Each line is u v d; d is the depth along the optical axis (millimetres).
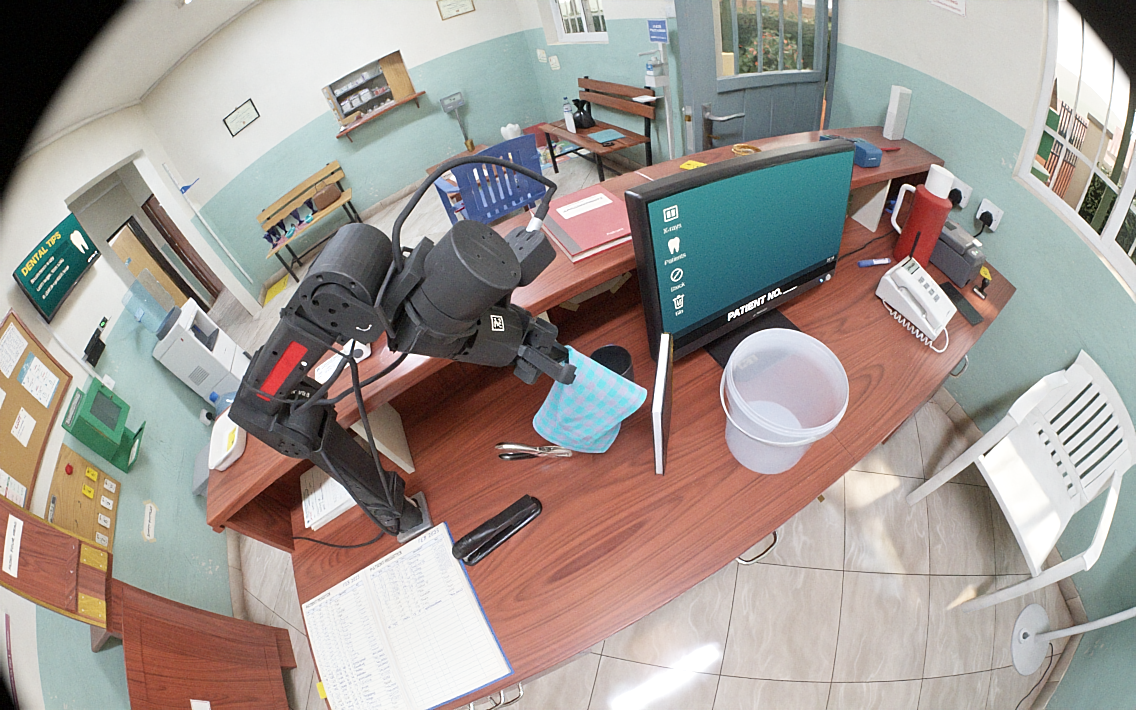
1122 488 466
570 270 620
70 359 607
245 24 935
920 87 646
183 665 681
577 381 454
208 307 3572
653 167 780
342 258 212
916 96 689
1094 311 468
